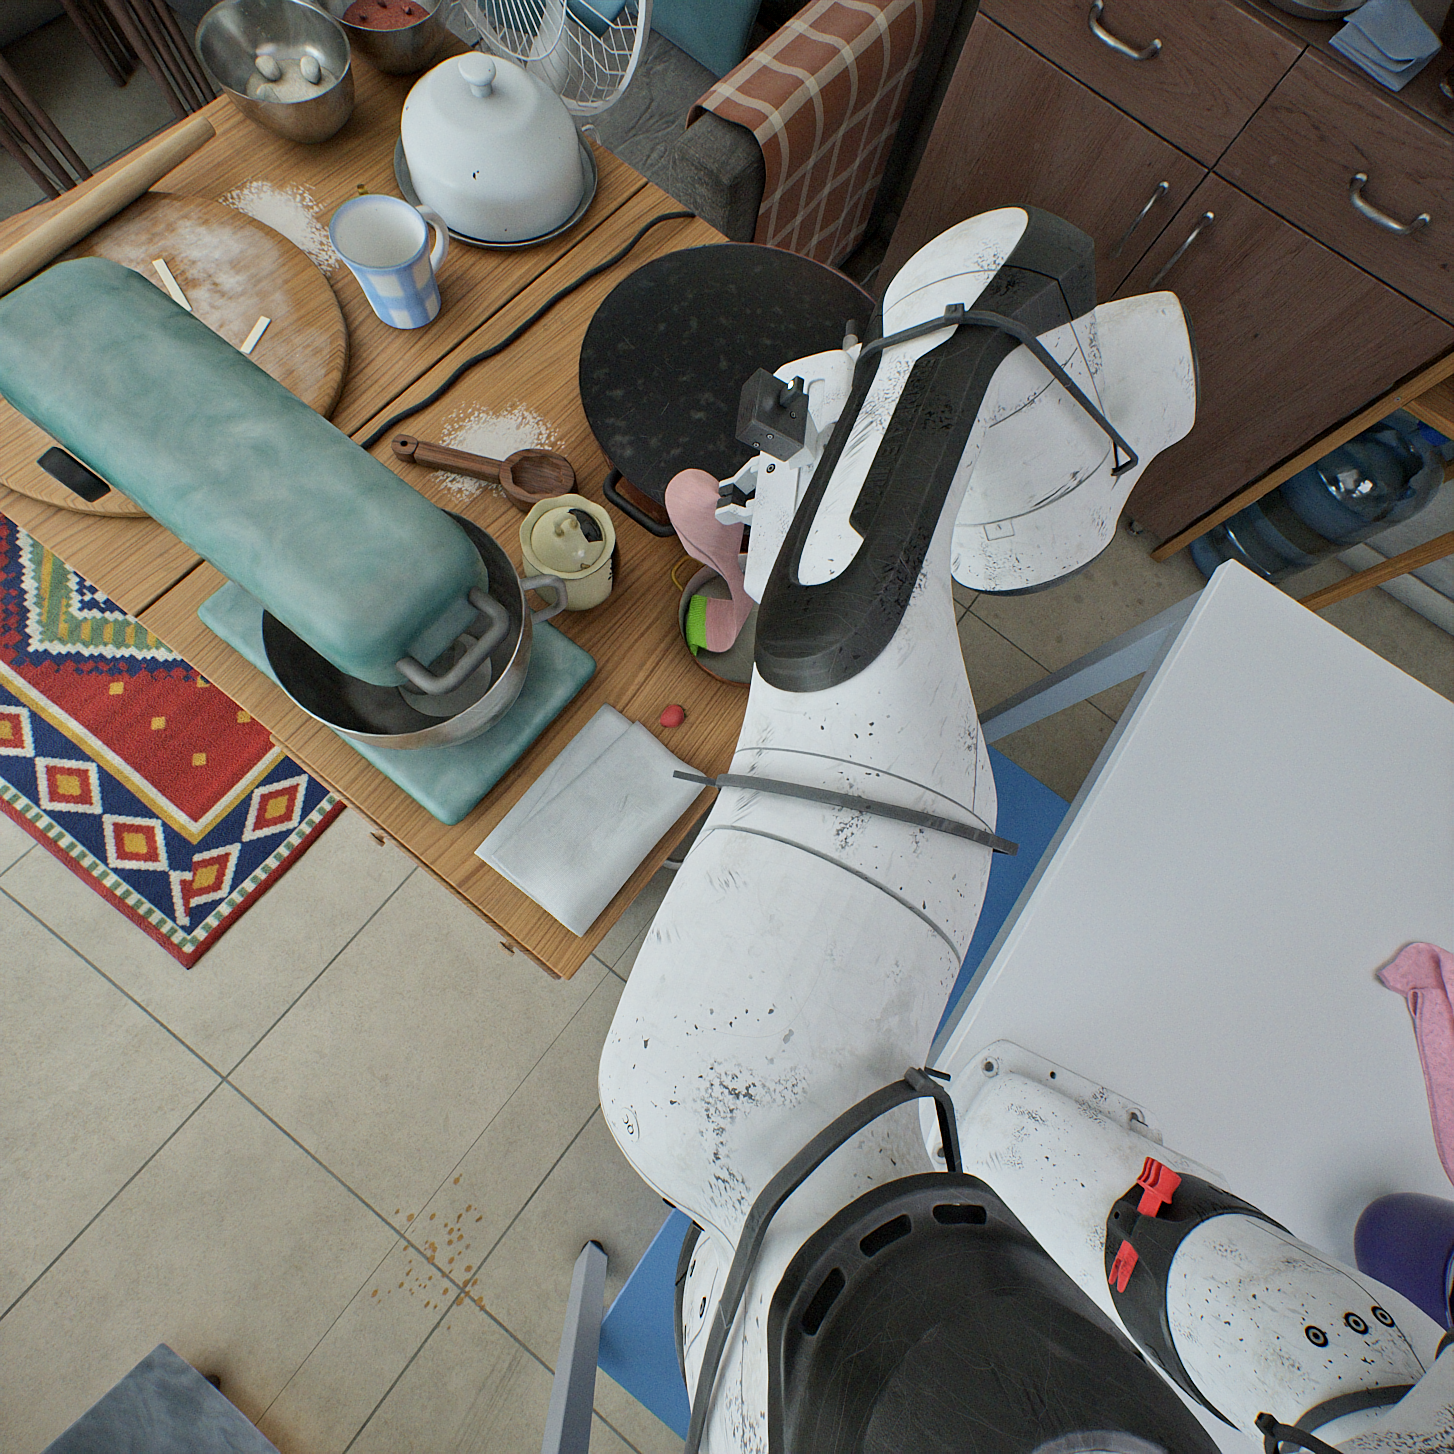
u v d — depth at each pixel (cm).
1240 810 66.0
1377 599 182.3
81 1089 125.4
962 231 28.6
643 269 75.0
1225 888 63.9
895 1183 17.3
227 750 141.4
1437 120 96.5
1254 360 127.2
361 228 73.8
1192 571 178.3
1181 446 147.1
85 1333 117.5
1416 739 69.9
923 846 22.0
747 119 114.6
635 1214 129.7
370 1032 132.3
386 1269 123.6
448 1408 119.9
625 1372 104.2
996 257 27.0
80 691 141.1
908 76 138.7
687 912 22.5
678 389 69.2
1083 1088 57.2
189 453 38.0
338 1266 123.0
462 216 80.4
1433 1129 60.5
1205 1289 40.1
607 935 141.3
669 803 65.6
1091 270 27.6
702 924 21.7
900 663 22.6
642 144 136.7
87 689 141.4
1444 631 181.9
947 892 22.2
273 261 77.0
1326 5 99.4
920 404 25.4
